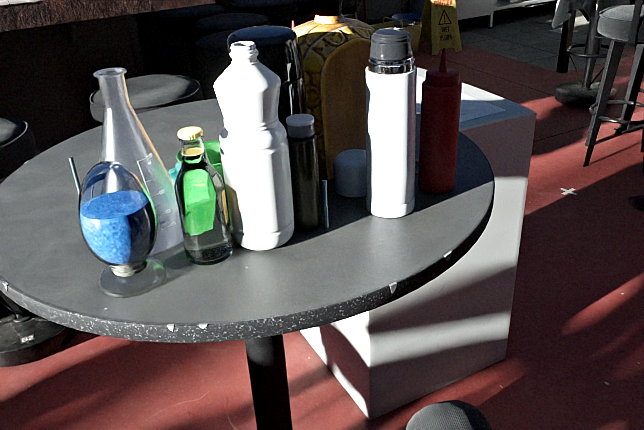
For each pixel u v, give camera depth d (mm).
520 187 1725
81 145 1150
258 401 1234
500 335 1980
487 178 945
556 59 5141
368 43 918
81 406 1951
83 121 2699
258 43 767
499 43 5698
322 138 926
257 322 669
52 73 2561
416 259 757
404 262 753
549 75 4759
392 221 843
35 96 2567
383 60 754
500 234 1769
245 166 723
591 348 2070
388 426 1820
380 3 6179
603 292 2335
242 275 745
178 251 801
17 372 2104
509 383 1948
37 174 1042
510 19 6565
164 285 735
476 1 5992
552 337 2127
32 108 2580
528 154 1684
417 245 786
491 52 5439
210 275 749
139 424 1874
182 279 744
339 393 1946
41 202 947
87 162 1077
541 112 4059
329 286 717
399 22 5500
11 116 2555
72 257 801
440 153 873
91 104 2210
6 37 2429
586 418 1811
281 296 704
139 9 2356
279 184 747
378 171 820
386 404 1848
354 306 698
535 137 3693
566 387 1922
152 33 4422
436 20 5388
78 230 864
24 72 2510
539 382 1946
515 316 2236
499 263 1823
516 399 1888
